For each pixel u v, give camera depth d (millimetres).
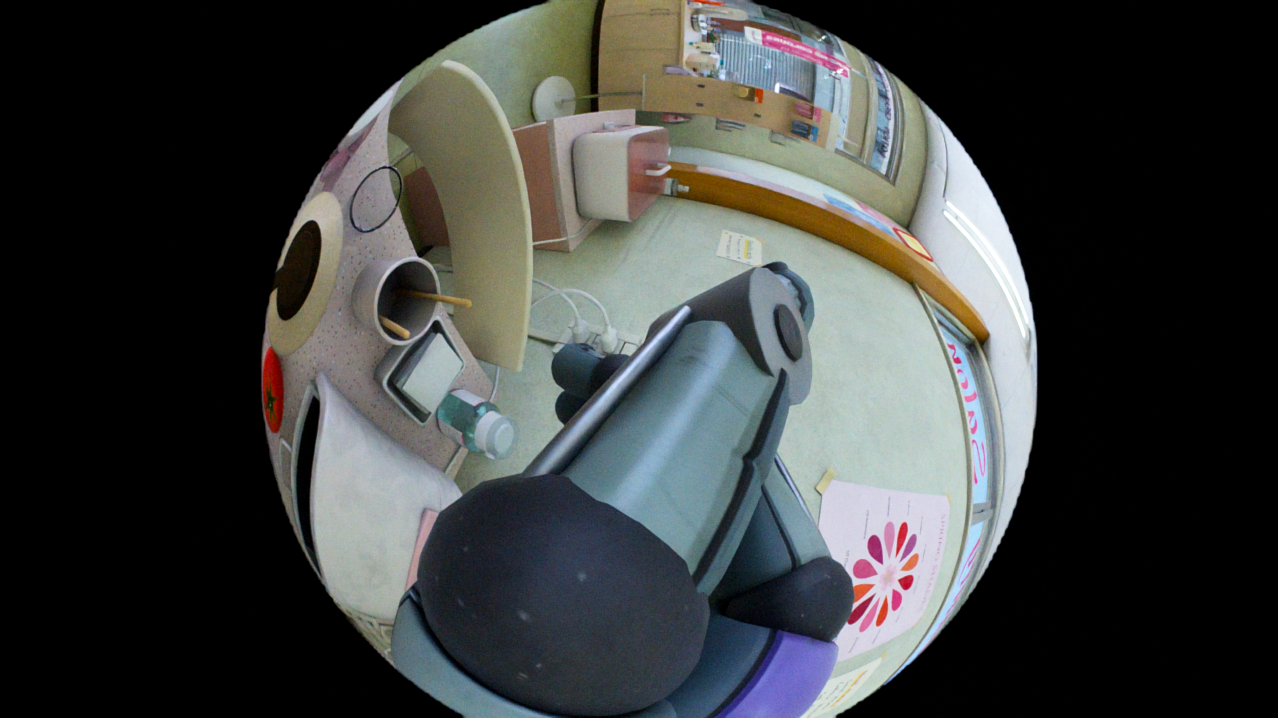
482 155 185
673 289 526
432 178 196
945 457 313
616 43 642
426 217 582
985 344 534
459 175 203
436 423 261
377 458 120
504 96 583
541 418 366
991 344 471
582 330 389
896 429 360
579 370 67
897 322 531
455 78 59
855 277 626
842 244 729
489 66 342
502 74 452
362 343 142
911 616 128
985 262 392
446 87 65
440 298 149
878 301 572
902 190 1074
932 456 320
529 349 434
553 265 572
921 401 393
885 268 703
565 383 71
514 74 507
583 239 629
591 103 1124
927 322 560
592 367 66
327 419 73
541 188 470
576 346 74
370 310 105
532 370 411
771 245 665
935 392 407
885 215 1335
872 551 246
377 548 92
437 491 188
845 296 562
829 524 281
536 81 653
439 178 200
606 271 556
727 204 791
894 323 527
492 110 130
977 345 558
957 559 148
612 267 565
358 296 109
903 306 582
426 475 182
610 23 434
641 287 527
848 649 148
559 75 734
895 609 164
